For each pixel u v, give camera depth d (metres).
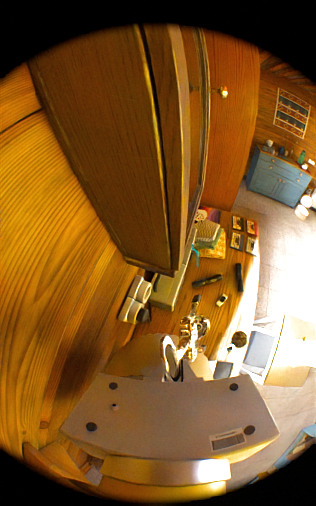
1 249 0.076
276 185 1.581
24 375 0.097
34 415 0.086
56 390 0.156
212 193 0.718
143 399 0.062
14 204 0.077
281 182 1.481
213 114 0.339
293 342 0.455
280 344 0.475
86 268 0.200
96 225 0.195
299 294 1.158
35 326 0.124
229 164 0.523
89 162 0.107
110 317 0.319
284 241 1.494
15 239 0.088
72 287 0.180
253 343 0.826
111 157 0.098
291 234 1.525
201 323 0.217
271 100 0.595
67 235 0.150
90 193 0.149
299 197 1.457
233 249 0.630
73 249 0.166
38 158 0.079
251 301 0.513
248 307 0.505
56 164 0.100
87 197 0.160
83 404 0.051
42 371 0.130
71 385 0.200
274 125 0.955
